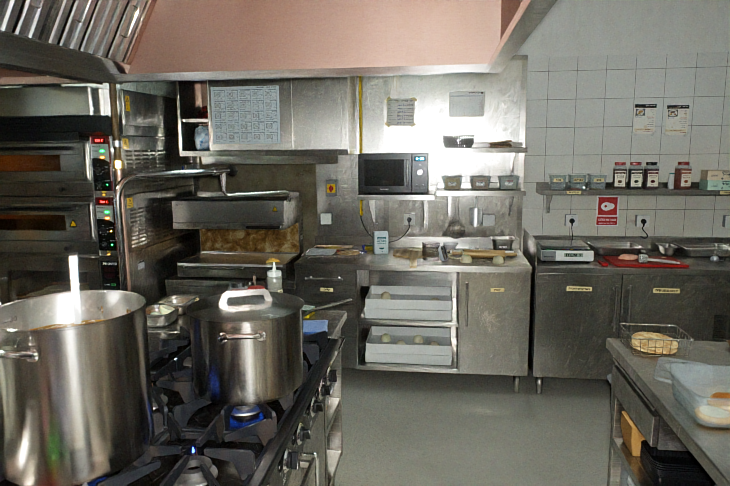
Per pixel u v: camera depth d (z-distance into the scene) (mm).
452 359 4179
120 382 1340
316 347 2228
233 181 4710
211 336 1675
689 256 4076
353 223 4639
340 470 3096
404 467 3119
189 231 4640
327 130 4154
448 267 3867
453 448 3309
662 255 4142
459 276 3887
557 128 4316
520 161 4388
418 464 3147
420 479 3006
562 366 3891
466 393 4038
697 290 3696
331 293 4026
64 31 1965
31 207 3672
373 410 3793
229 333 1657
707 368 2067
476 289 3885
